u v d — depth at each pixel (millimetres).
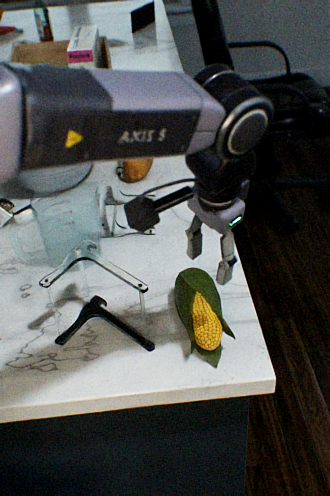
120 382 645
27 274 826
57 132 306
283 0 3388
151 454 767
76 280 806
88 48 1161
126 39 1825
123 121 329
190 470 801
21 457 744
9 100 276
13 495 804
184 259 829
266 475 1486
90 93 313
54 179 961
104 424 713
